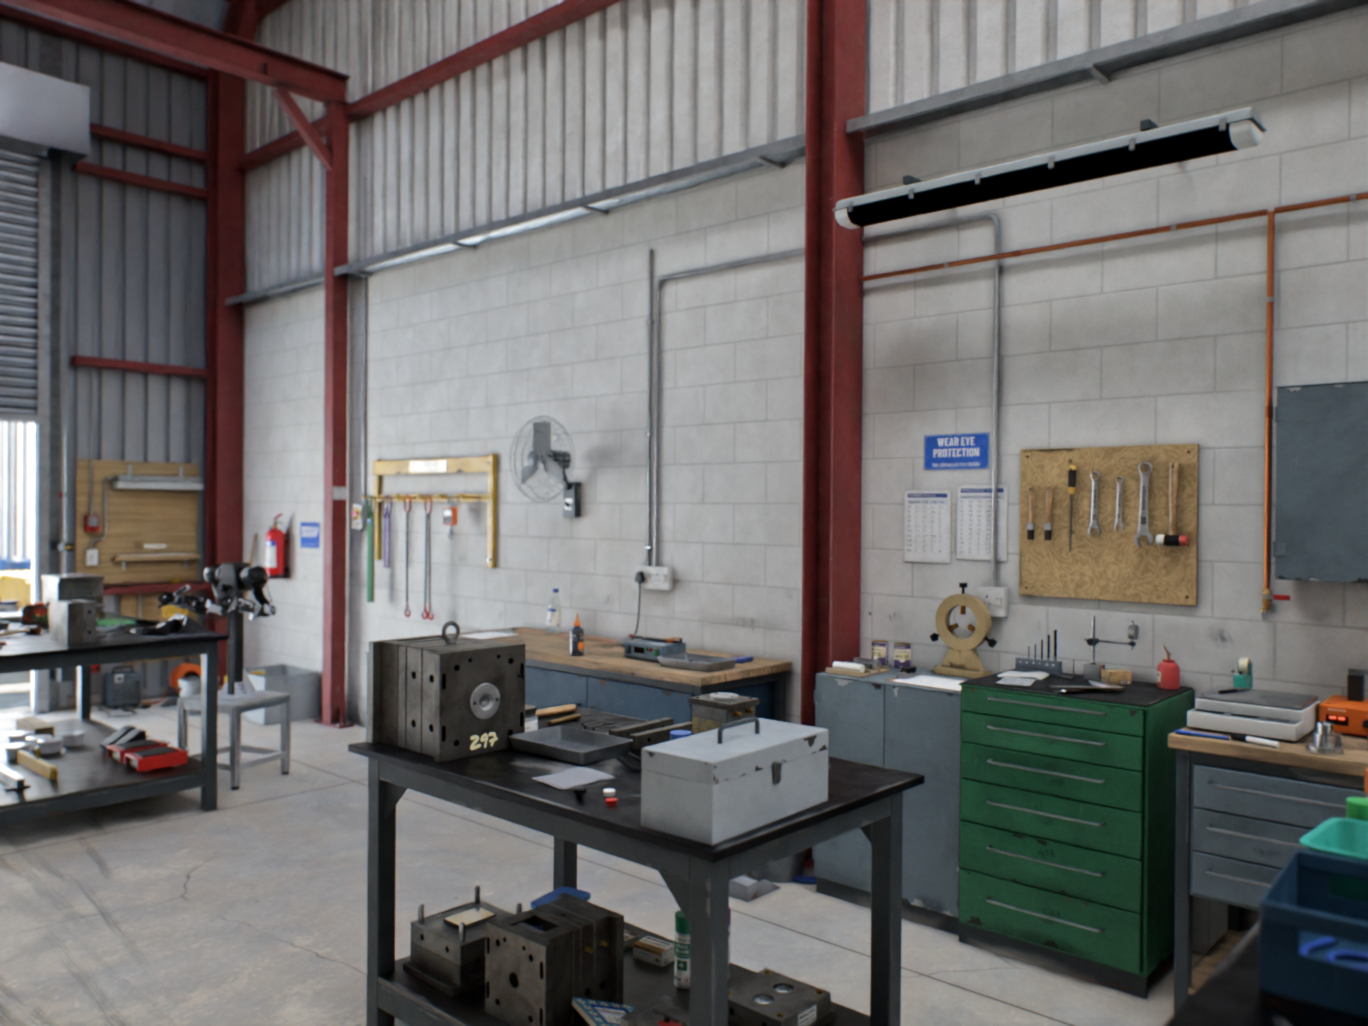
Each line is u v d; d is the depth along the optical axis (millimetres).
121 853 4699
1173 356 3790
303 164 8100
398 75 7252
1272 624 3574
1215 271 3696
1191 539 3731
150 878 4388
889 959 2688
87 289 8089
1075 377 4030
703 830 2161
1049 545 4079
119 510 8259
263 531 8470
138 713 7852
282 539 8104
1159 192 3823
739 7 5187
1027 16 4191
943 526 4400
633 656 4939
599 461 5817
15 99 7331
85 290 8079
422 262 6970
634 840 2305
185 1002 3296
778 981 2817
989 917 3709
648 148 5659
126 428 8310
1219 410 3687
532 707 3145
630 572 5653
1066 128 4054
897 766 4019
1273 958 1503
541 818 2517
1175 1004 3168
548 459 5702
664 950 3087
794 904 4156
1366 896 1716
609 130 5810
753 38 5128
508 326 6358
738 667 4697
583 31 5997
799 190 4905
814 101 4630
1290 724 3054
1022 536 4153
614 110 5783
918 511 4479
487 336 6497
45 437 7796
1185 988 3149
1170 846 3539
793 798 2371
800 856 4423
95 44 8049
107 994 3346
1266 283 3587
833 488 4509
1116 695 3543
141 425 8428
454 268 6729
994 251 4253
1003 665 4225
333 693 7447
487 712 2927
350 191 7637
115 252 8236
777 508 4989
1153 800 3406
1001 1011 3280
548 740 3084
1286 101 3547
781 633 4972
